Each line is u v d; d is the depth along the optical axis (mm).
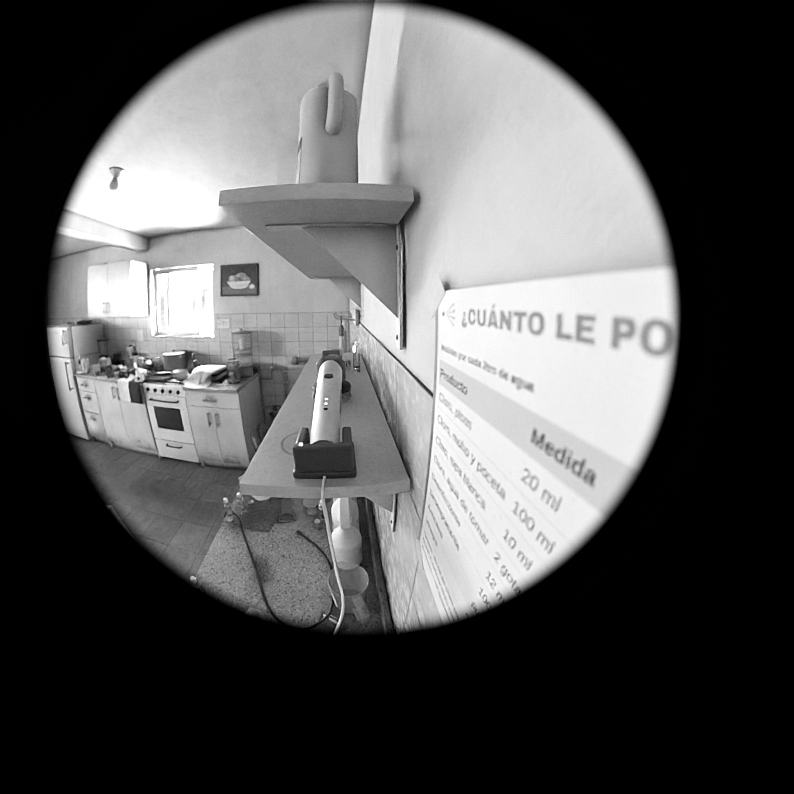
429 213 206
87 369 1746
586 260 61
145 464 1696
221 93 661
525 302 87
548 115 62
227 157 1122
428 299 220
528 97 69
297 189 213
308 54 554
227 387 1889
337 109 242
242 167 1256
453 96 131
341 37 494
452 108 136
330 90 241
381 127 412
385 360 429
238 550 477
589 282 56
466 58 102
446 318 167
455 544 124
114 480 1334
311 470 242
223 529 542
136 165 950
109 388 1736
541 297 78
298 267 636
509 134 88
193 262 2316
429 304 200
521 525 72
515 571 65
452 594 110
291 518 638
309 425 379
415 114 214
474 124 115
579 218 61
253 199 210
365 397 507
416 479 232
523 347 88
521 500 76
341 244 297
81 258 2115
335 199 218
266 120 881
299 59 572
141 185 1170
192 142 918
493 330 110
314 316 2469
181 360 2167
